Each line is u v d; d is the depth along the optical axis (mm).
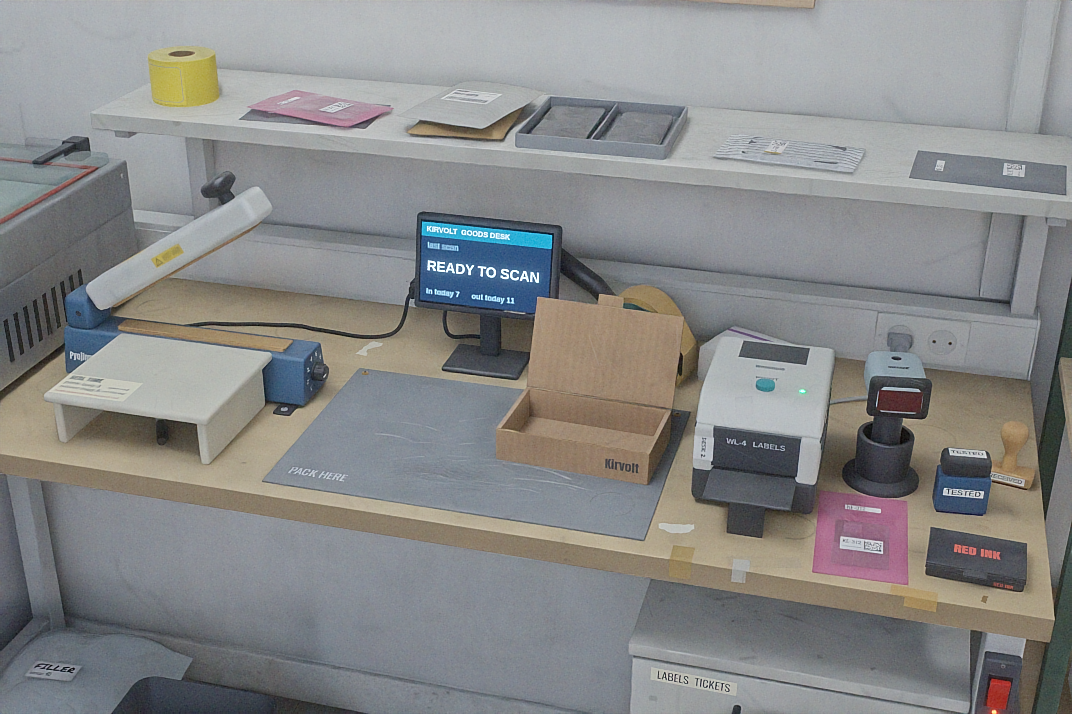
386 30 1996
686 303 1978
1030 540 1545
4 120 2235
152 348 1807
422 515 1584
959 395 1856
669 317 1713
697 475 1589
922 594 1453
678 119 1840
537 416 1781
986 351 1890
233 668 2603
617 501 1607
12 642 2522
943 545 1502
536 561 2329
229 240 1755
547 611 2367
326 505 1604
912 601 1451
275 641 2565
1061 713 1797
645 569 1524
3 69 2194
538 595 2358
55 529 2591
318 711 2568
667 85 1921
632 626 2333
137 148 2191
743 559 1509
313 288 2133
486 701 2472
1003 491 1638
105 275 1821
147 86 1978
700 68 1899
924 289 1949
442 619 2436
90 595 2641
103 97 2168
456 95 1827
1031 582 1474
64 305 1937
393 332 1998
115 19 2104
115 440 1734
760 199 1956
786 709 1589
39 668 2292
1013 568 1464
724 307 1965
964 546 1500
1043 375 1956
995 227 1868
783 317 1947
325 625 2515
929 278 1940
